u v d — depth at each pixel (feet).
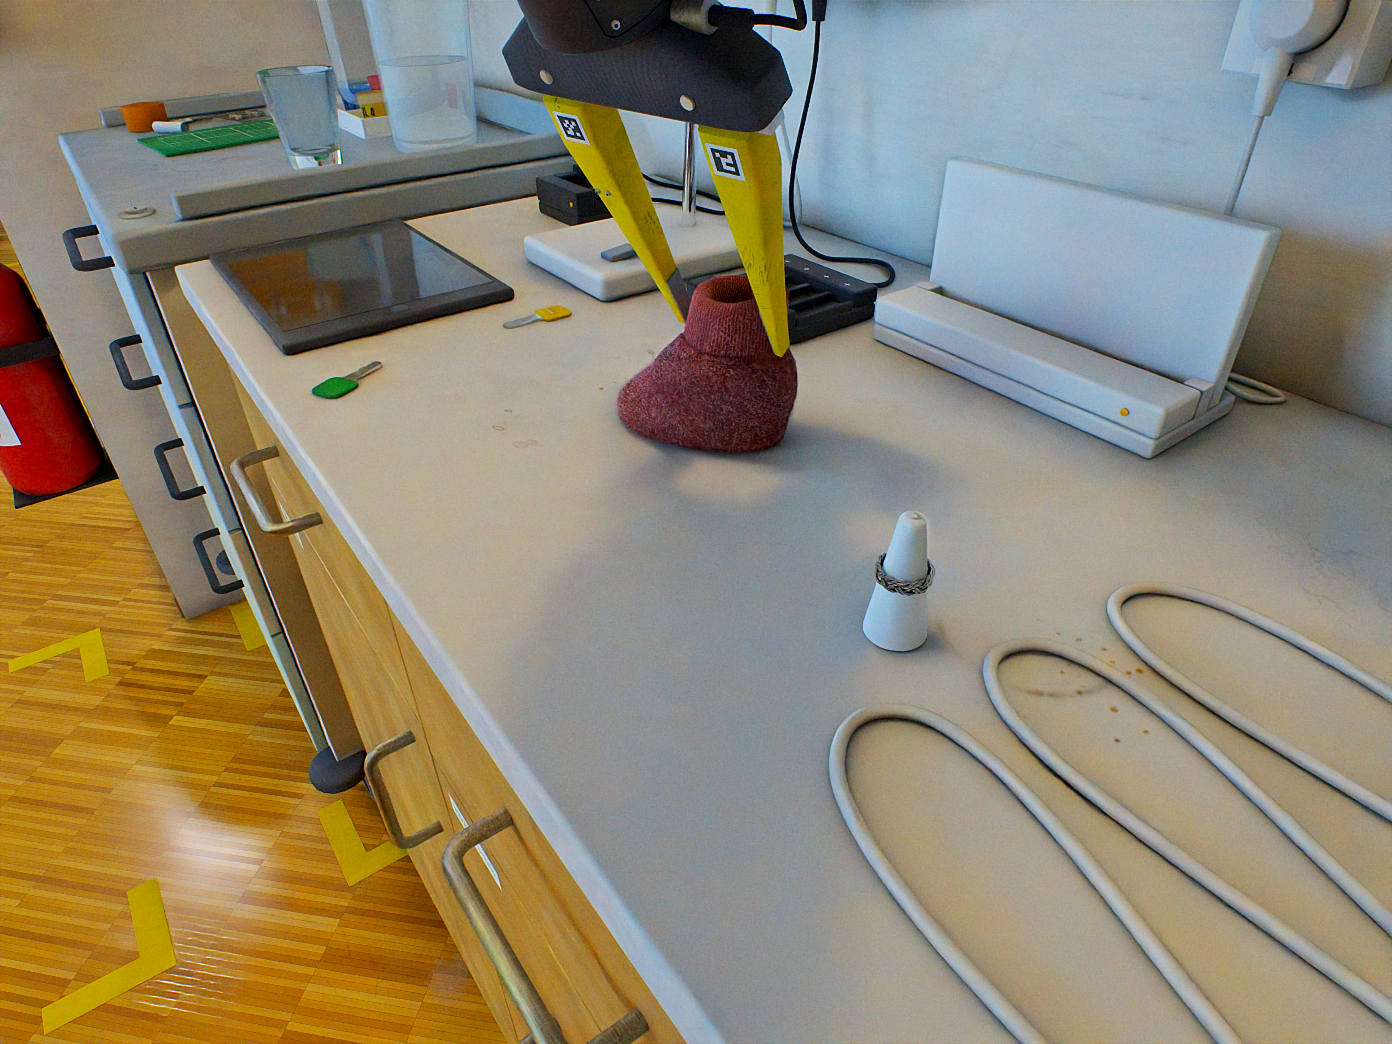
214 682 5.086
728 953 0.756
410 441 1.520
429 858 2.921
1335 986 0.720
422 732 1.865
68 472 4.864
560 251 2.173
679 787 0.904
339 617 2.466
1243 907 0.769
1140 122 1.708
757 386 1.384
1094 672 1.032
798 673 1.040
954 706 0.993
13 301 4.388
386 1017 3.497
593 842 0.850
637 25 0.874
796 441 1.505
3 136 3.901
